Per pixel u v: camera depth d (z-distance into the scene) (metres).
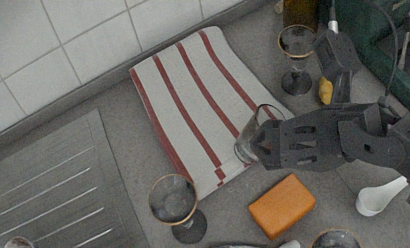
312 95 0.670
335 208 0.517
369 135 0.316
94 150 0.607
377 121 0.347
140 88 0.674
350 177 0.550
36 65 0.585
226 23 0.812
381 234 0.476
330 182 0.549
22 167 0.571
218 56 0.722
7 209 0.505
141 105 0.677
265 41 0.773
